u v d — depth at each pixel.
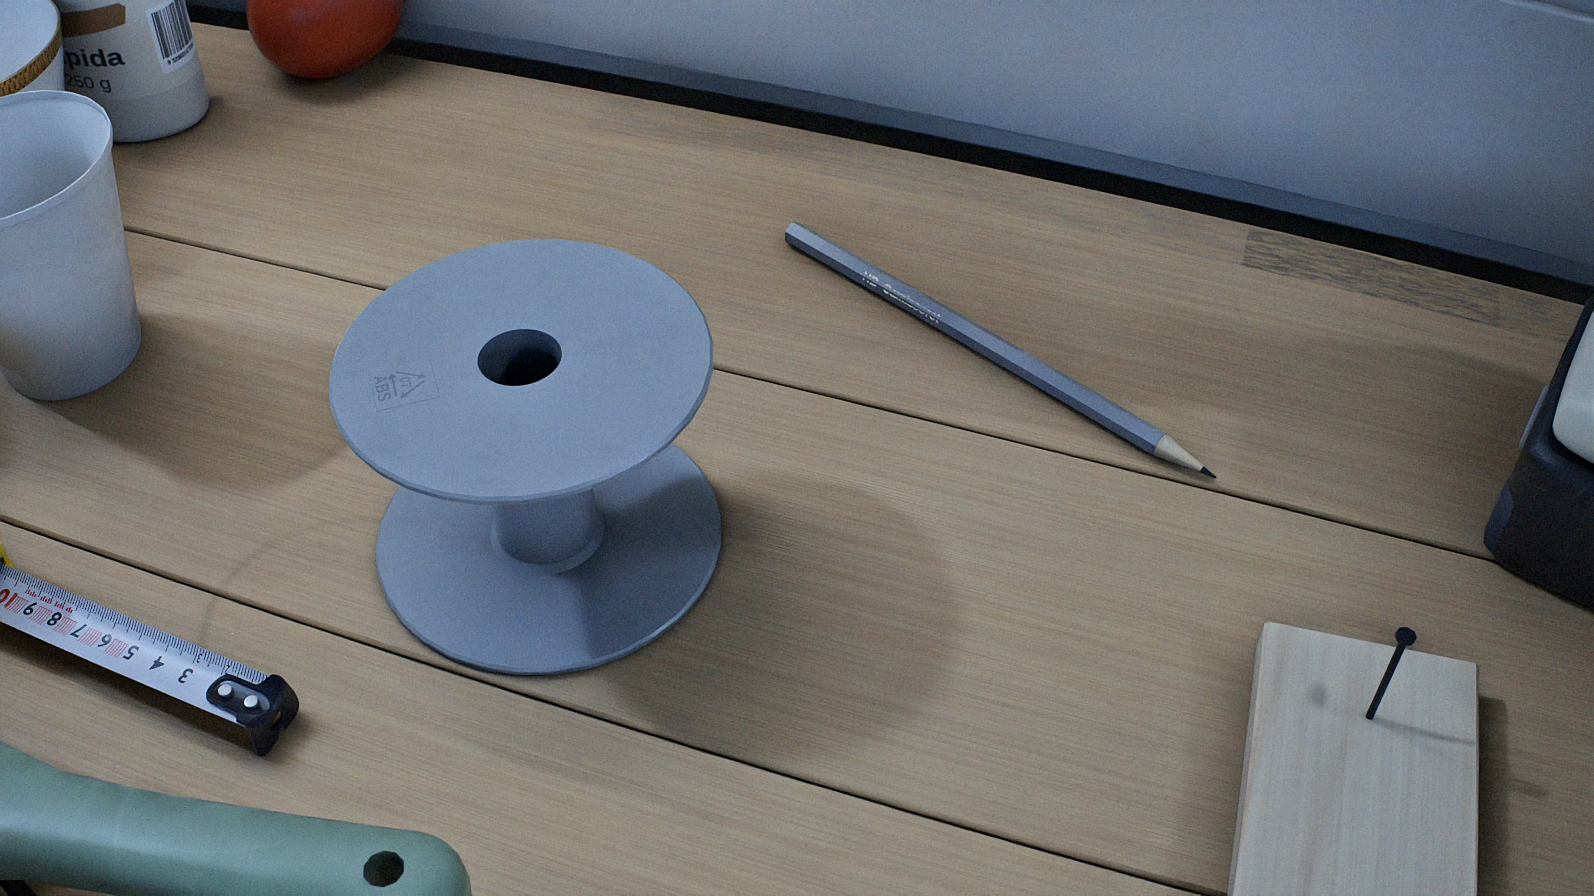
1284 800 0.385
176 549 0.463
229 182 0.591
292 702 0.418
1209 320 0.528
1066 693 0.424
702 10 0.610
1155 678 0.427
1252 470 0.480
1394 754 0.393
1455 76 0.517
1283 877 0.370
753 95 0.635
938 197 0.576
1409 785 0.387
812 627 0.441
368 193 0.583
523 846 0.394
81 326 0.490
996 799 0.402
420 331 0.422
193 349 0.525
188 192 0.588
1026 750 0.412
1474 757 0.392
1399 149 0.544
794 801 0.402
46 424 0.501
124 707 0.423
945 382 0.508
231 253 0.562
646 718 0.421
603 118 0.614
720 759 0.412
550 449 0.391
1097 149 0.591
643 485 0.475
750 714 0.421
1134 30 0.551
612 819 0.399
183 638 0.440
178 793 0.404
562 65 0.658
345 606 0.448
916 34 0.585
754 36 0.610
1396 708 0.403
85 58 0.582
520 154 0.598
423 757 0.412
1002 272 0.546
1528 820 0.391
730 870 0.389
